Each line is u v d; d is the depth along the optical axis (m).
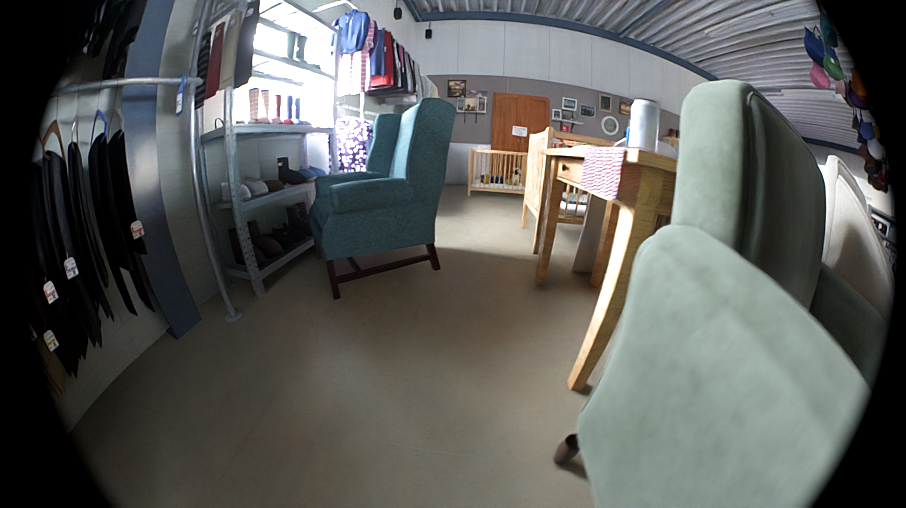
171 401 0.380
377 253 1.704
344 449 0.486
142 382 0.354
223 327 0.810
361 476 0.424
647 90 4.049
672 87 3.857
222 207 0.940
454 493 0.410
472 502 0.387
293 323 0.940
